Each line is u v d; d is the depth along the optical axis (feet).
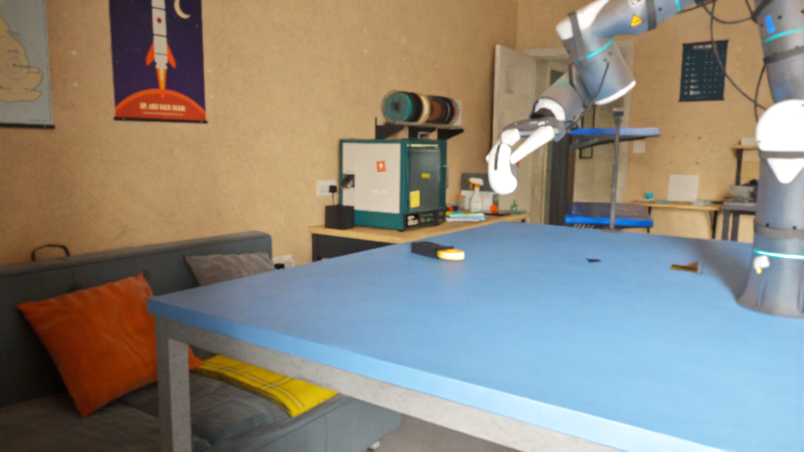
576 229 8.047
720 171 14.389
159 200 8.225
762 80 13.708
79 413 5.962
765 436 2.276
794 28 3.990
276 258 10.079
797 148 3.780
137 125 7.865
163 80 8.099
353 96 11.381
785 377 2.873
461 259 5.793
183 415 4.315
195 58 8.475
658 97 15.006
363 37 11.469
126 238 7.879
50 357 6.560
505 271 5.256
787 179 3.864
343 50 11.035
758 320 3.833
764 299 4.007
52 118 6.995
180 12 8.218
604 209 10.799
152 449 5.211
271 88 9.694
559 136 4.760
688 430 2.317
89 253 7.212
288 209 10.246
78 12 7.129
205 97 8.684
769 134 3.888
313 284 4.675
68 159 7.184
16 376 6.292
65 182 7.179
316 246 10.584
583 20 4.342
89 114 7.341
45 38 6.844
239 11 9.042
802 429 2.337
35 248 6.968
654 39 14.919
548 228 8.113
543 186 19.447
